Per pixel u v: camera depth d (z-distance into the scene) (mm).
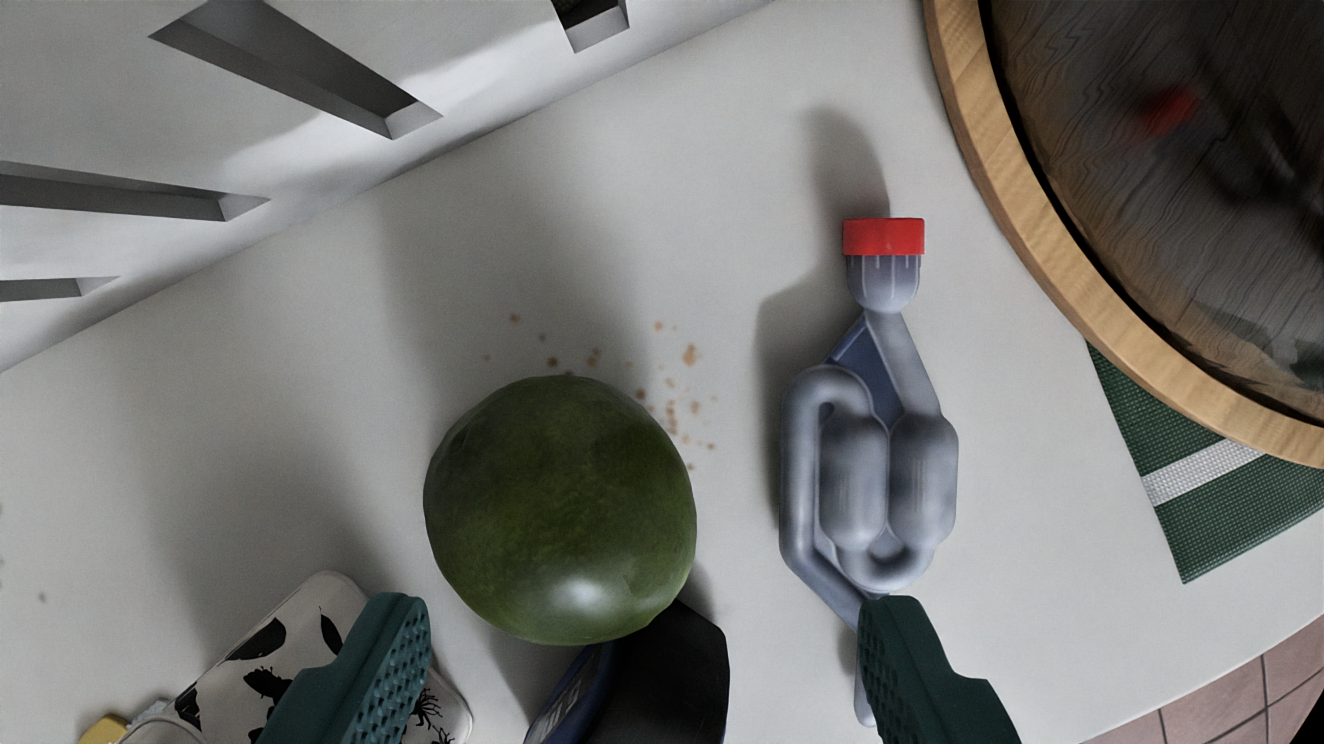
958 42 208
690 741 177
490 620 179
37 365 263
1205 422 198
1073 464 217
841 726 226
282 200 212
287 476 250
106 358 259
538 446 174
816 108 226
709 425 231
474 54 166
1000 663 220
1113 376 213
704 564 232
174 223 190
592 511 167
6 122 106
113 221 168
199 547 255
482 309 240
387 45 142
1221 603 210
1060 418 217
